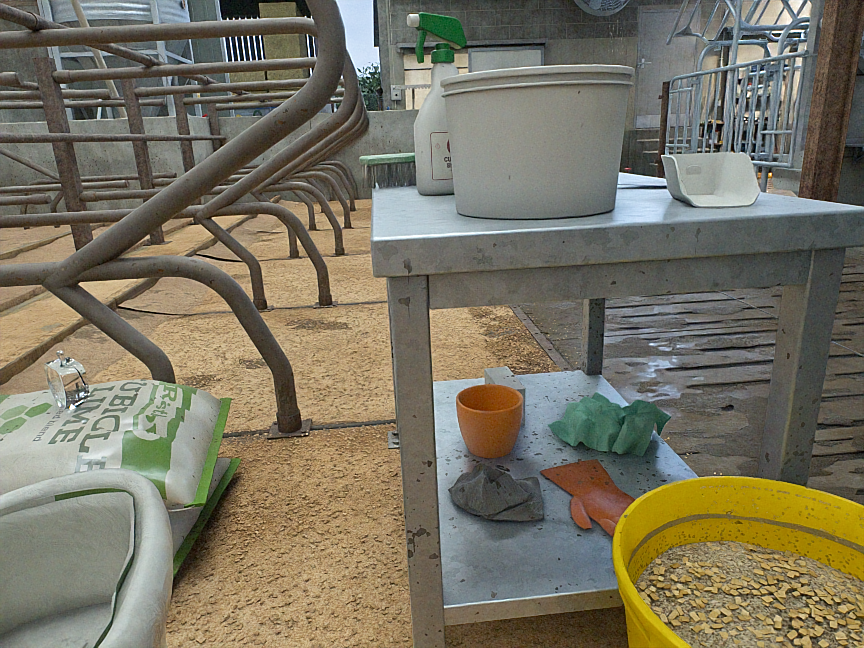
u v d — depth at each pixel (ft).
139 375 6.225
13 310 9.593
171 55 24.372
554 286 2.026
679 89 21.975
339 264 11.292
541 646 2.721
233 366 6.379
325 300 8.449
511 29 30.082
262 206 8.000
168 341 7.268
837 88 14.612
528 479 3.204
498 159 2.055
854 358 7.676
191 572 3.307
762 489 2.286
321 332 7.375
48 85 10.684
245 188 7.897
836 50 14.340
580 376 4.565
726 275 2.074
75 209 11.345
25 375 5.981
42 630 2.209
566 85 1.929
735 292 10.879
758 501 2.297
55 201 18.486
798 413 2.270
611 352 8.239
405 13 29.405
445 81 2.136
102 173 19.906
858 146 14.562
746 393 6.829
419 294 1.989
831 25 14.057
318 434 4.820
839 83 14.580
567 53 30.679
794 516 2.251
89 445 3.060
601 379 4.494
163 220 4.282
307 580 3.198
